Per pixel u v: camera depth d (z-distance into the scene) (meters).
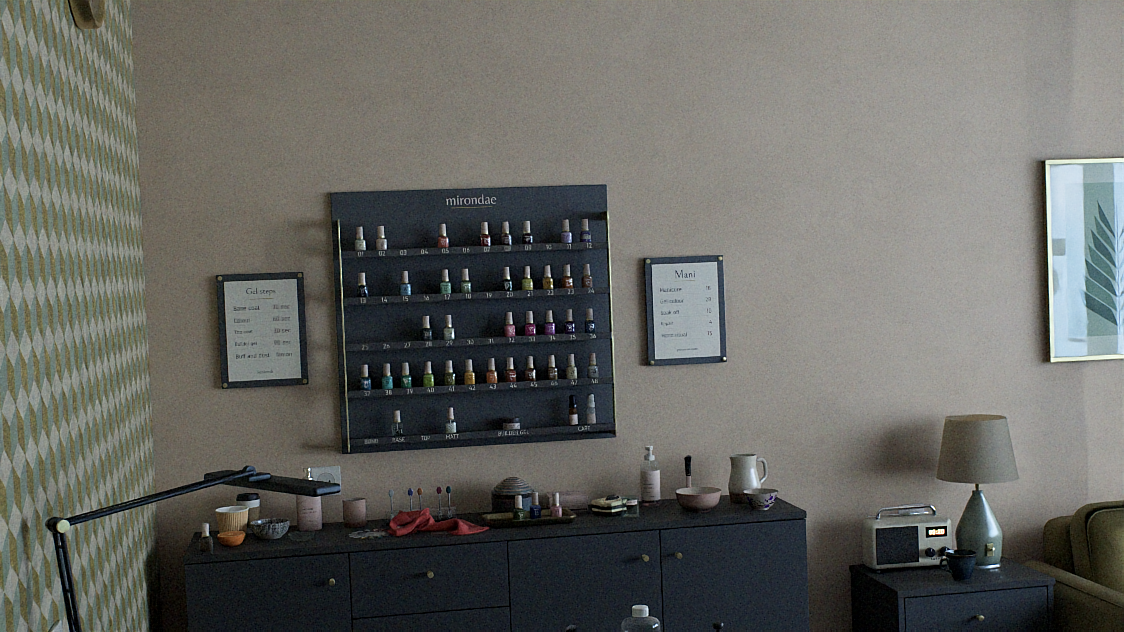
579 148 4.087
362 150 3.978
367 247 3.974
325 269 3.971
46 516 2.368
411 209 3.992
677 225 4.146
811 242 4.220
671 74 4.127
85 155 2.959
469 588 3.723
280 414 3.962
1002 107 4.313
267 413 3.956
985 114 4.304
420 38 3.996
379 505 4.019
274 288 3.930
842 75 4.219
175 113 3.885
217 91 3.903
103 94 3.263
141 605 3.504
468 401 4.038
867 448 4.273
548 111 4.067
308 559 3.647
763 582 3.866
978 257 4.315
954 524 4.330
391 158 3.993
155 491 3.903
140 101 3.868
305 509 3.869
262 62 3.922
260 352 3.929
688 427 4.172
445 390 3.943
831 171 4.223
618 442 4.136
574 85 4.078
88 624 2.727
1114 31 4.370
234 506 3.844
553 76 4.066
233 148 3.916
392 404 4.000
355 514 3.889
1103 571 4.126
